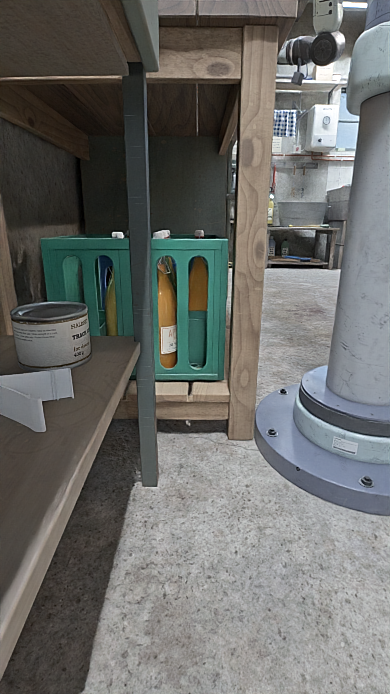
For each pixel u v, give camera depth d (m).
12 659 0.414
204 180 1.453
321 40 0.870
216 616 0.468
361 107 0.639
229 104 0.924
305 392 0.796
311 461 0.708
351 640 0.438
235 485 0.710
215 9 0.565
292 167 4.193
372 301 0.674
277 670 0.408
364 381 0.722
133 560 0.548
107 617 0.465
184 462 0.777
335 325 0.766
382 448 0.689
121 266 0.782
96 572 0.527
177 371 0.863
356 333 0.709
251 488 0.702
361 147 0.640
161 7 0.564
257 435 0.826
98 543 0.576
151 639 0.440
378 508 0.630
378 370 0.706
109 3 0.336
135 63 0.473
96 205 1.485
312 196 4.316
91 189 1.464
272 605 0.482
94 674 0.402
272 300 2.377
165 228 1.515
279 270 3.844
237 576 0.524
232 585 0.510
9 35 0.365
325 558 0.552
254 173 0.665
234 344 0.776
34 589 0.208
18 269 1.009
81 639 0.438
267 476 0.735
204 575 0.525
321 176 4.242
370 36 0.542
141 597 0.492
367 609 0.475
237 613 0.472
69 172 1.399
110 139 1.403
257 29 0.590
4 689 0.385
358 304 0.694
